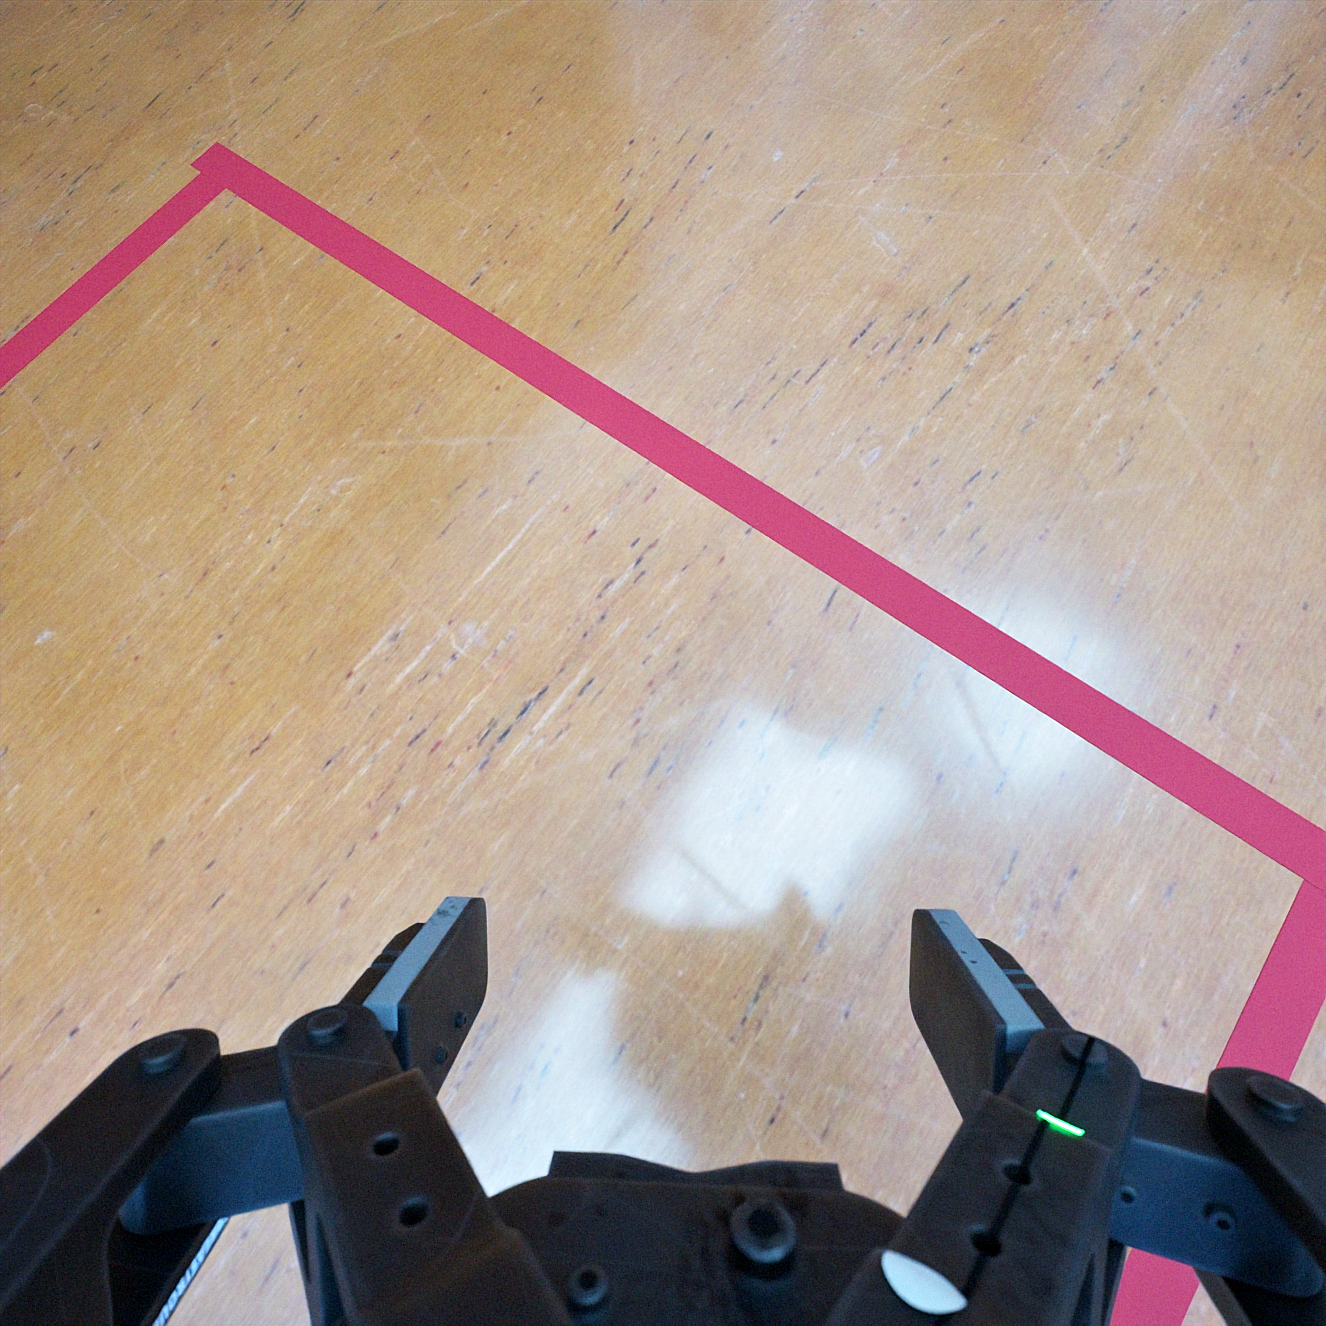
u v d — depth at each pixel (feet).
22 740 0.854
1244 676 0.800
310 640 0.873
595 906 0.764
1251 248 0.972
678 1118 0.701
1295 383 0.907
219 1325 0.669
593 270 1.021
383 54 1.178
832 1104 0.697
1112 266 0.976
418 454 0.945
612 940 0.753
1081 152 1.038
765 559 0.874
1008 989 0.341
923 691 0.815
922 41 1.122
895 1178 0.676
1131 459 0.888
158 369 1.009
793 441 0.921
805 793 0.788
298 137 1.132
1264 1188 0.240
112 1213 0.231
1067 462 0.891
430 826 0.798
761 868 0.766
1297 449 0.880
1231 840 0.750
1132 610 0.830
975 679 0.816
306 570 0.902
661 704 0.826
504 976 0.748
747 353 0.965
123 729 0.852
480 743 0.824
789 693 0.822
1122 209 1.004
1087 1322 0.218
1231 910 0.730
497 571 0.888
